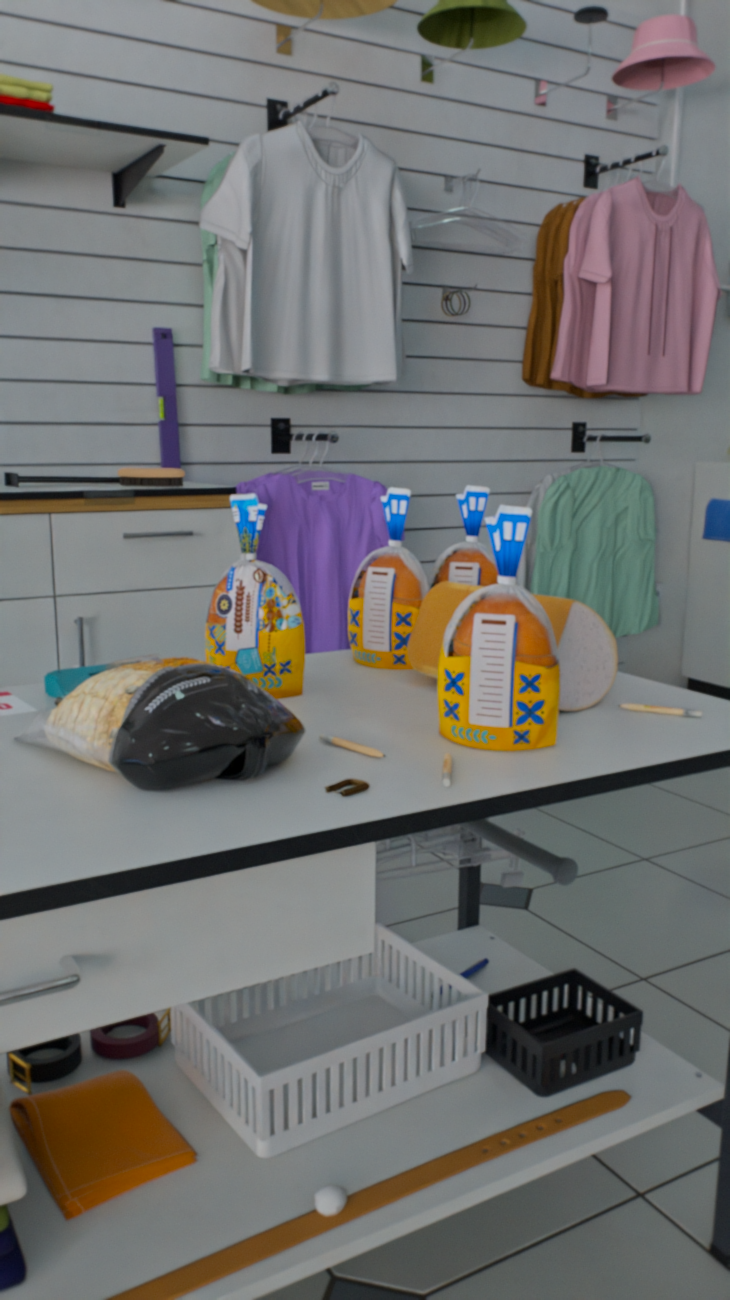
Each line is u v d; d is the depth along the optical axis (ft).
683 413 12.081
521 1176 3.552
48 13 8.005
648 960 6.356
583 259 9.874
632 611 11.632
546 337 10.392
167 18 8.438
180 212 8.771
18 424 8.487
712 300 10.397
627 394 11.102
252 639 3.864
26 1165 3.565
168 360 8.859
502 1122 3.799
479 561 4.590
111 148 7.703
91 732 3.013
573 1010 4.452
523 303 10.634
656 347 10.294
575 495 10.917
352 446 9.970
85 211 8.442
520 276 10.557
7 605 7.341
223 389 9.237
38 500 7.283
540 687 3.238
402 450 10.249
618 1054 4.082
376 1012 4.505
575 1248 4.093
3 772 3.063
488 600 3.284
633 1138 4.739
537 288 10.454
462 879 5.300
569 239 10.102
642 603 11.639
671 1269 3.991
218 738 2.856
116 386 8.772
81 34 8.146
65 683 3.795
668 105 11.165
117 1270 3.117
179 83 8.577
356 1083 4.009
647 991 6.000
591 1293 3.878
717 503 11.811
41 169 8.181
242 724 2.912
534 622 3.233
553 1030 4.374
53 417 8.567
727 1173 3.956
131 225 8.594
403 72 9.530
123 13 8.269
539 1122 3.784
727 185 11.778
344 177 8.401
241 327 8.533
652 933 6.704
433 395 10.309
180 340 8.969
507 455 10.881
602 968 6.259
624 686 4.161
